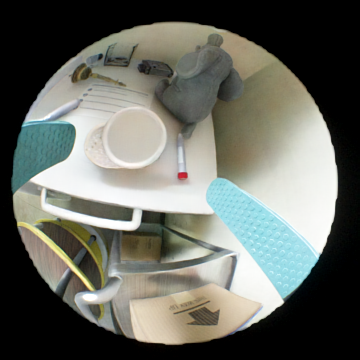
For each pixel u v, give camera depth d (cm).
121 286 14.4
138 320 7.9
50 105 10.5
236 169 40.8
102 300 6.6
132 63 24.3
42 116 9.5
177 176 22.9
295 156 19.4
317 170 12.0
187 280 21.1
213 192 8.3
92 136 14.4
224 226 40.2
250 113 35.4
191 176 25.7
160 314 10.8
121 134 12.8
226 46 18.5
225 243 37.3
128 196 18.5
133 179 19.5
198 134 29.9
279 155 24.7
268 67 18.5
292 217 18.2
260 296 14.8
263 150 30.4
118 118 11.4
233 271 26.9
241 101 39.7
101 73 18.2
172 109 23.5
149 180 20.9
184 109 21.5
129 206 18.8
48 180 11.4
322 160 9.9
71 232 36.6
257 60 18.9
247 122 37.1
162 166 22.7
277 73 15.7
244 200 5.7
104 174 17.1
